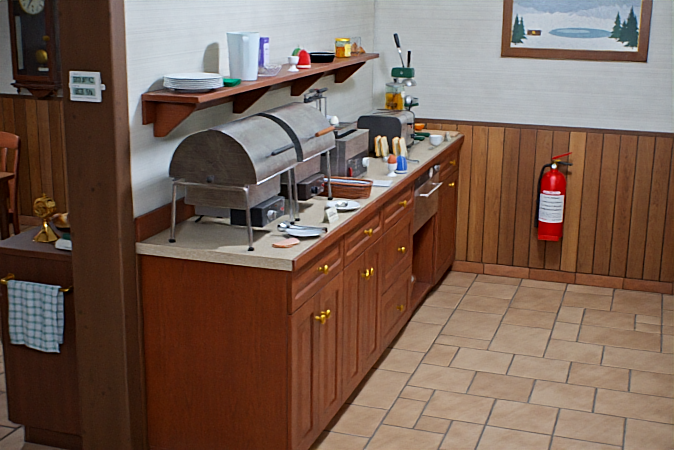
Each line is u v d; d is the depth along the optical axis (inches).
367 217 159.60
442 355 187.45
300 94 184.05
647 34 213.75
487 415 161.79
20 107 272.39
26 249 140.36
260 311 130.17
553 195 223.08
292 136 143.63
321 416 145.40
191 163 130.43
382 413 161.99
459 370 180.31
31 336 140.37
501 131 229.95
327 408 148.53
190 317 133.99
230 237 136.39
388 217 173.85
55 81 260.94
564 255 231.97
